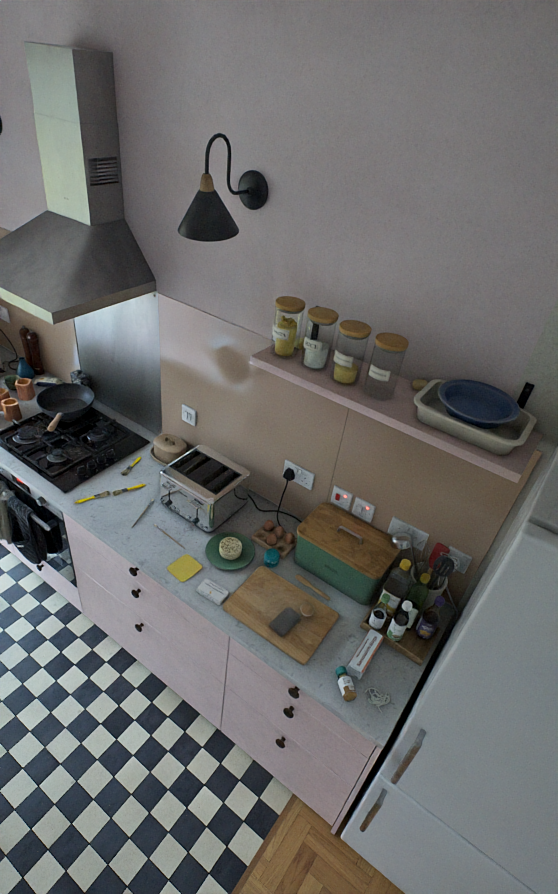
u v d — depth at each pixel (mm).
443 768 1445
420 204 1392
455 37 1183
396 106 1319
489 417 1419
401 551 2006
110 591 2357
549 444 1481
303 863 2035
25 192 2383
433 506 1817
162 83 1693
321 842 2095
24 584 2916
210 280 1959
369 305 1616
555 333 1340
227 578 1978
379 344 1441
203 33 1533
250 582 1949
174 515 2212
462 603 1950
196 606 1866
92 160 1933
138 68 1721
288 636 1785
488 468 1357
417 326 1554
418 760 1500
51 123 1842
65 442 2515
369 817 1715
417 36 1225
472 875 1612
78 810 2100
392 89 1306
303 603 1854
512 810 1349
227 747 2344
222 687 2106
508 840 1419
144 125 1812
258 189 1638
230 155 1512
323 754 1850
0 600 2821
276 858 2039
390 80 1300
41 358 2994
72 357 2787
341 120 1414
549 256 1270
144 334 2338
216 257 1891
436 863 1711
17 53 2015
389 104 1326
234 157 1660
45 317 1835
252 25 1439
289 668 1713
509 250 1316
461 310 1456
